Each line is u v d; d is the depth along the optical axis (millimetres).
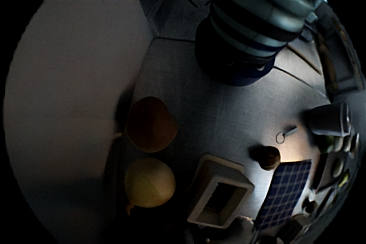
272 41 94
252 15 73
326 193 165
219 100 214
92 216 115
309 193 180
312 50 217
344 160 162
